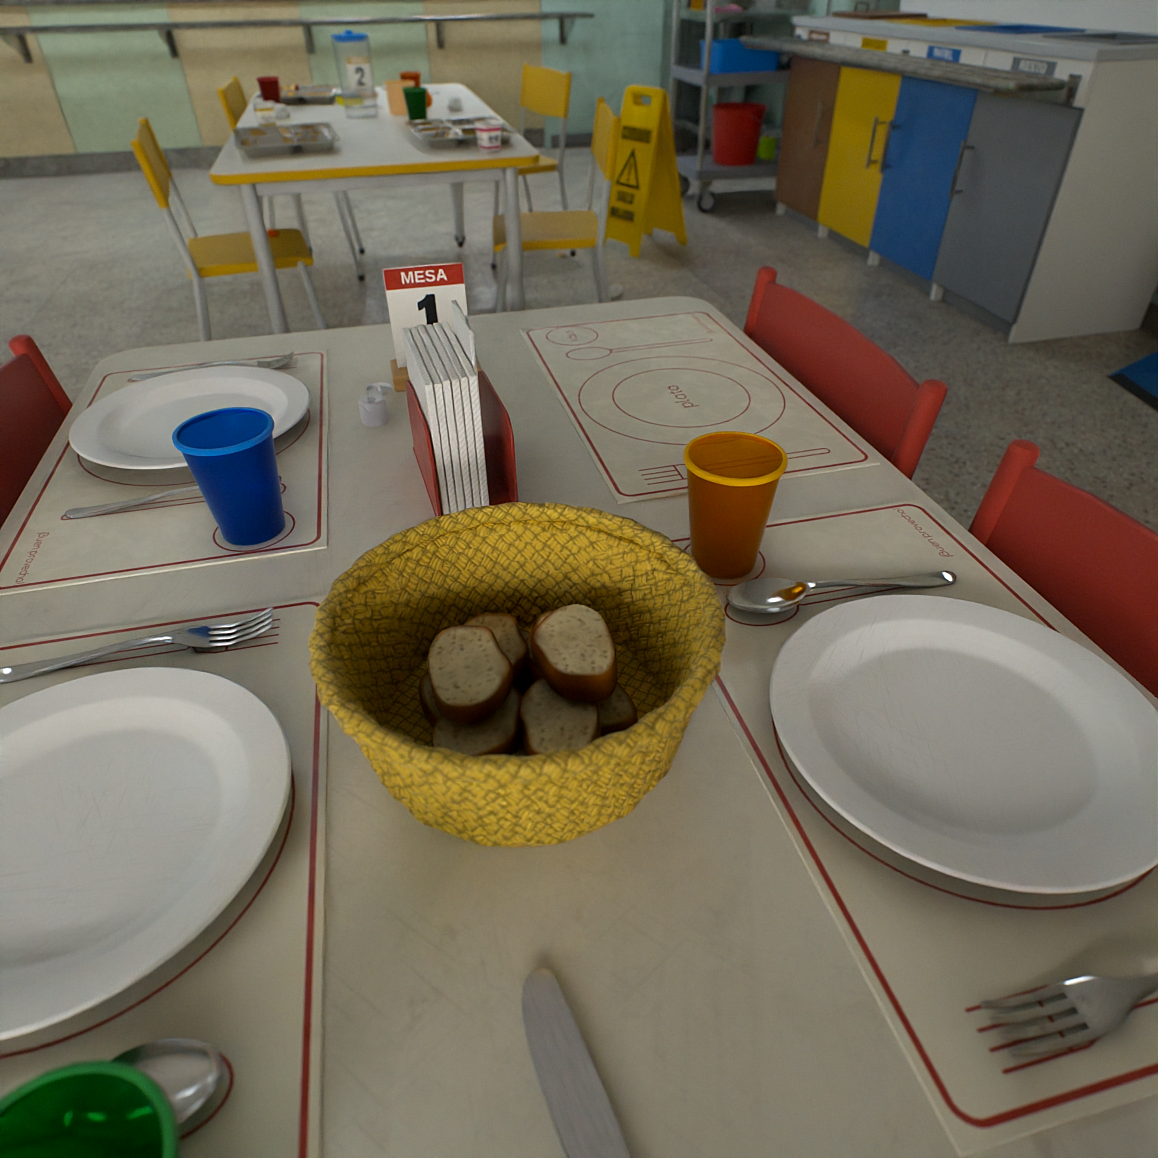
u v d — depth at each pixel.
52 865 0.421
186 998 0.373
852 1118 0.333
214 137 4.826
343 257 3.375
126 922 0.395
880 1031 0.359
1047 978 0.375
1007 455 0.664
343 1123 0.333
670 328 1.045
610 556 0.533
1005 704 0.503
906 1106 0.336
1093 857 0.403
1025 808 0.442
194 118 4.747
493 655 0.469
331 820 0.452
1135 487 1.841
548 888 0.417
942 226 2.722
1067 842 0.416
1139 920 0.397
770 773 0.471
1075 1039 0.351
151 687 0.508
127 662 0.554
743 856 0.430
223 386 0.890
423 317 0.888
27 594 0.619
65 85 4.516
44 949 0.385
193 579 0.632
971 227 2.591
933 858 0.402
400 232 3.680
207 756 0.478
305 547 0.661
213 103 4.727
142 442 0.797
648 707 0.509
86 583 0.629
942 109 2.635
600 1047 0.356
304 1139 0.327
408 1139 0.329
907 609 0.559
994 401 2.206
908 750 0.475
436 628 0.545
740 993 0.373
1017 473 0.662
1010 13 2.899
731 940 0.394
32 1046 0.357
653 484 0.734
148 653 0.561
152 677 0.513
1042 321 2.509
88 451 0.754
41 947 0.386
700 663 0.414
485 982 0.379
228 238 2.336
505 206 2.129
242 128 2.223
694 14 4.318
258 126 2.241
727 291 2.967
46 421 0.879
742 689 0.526
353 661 0.468
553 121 5.218
